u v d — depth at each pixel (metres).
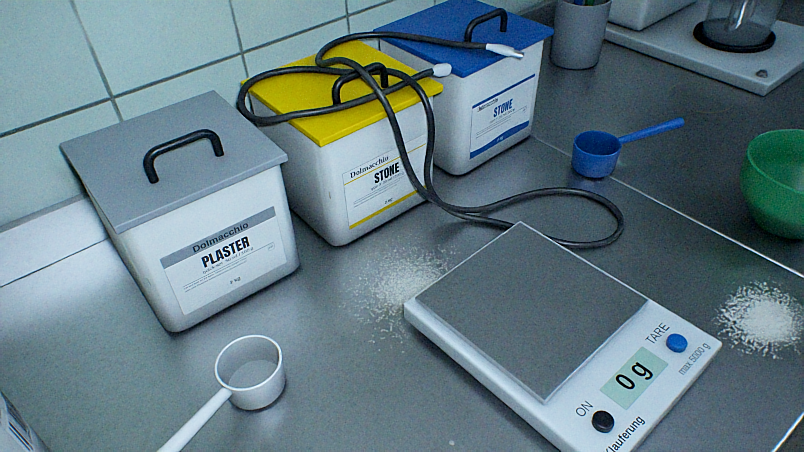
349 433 0.485
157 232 0.491
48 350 0.560
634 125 0.809
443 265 0.624
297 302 0.592
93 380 0.533
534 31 0.697
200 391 0.520
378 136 0.593
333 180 0.586
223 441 0.484
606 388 0.473
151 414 0.505
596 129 0.805
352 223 0.635
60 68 0.567
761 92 0.848
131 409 0.509
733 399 0.497
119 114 0.624
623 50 0.975
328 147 0.559
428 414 0.495
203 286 0.552
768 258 0.616
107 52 0.586
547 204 0.692
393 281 0.609
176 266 0.520
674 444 0.469
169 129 0.564
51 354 0.556
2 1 0.513
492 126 0.723
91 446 0.486
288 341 0.557
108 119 0.620
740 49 0.906
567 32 0.900
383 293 0.597
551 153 0.767
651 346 0.502
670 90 0.874
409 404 0.503
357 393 0.512
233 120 0.572
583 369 0.488
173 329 0.561
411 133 0.623
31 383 0.533
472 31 0.703
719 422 0.482
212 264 0.545
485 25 0.714
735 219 0.661
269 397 0.498
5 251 0.608
